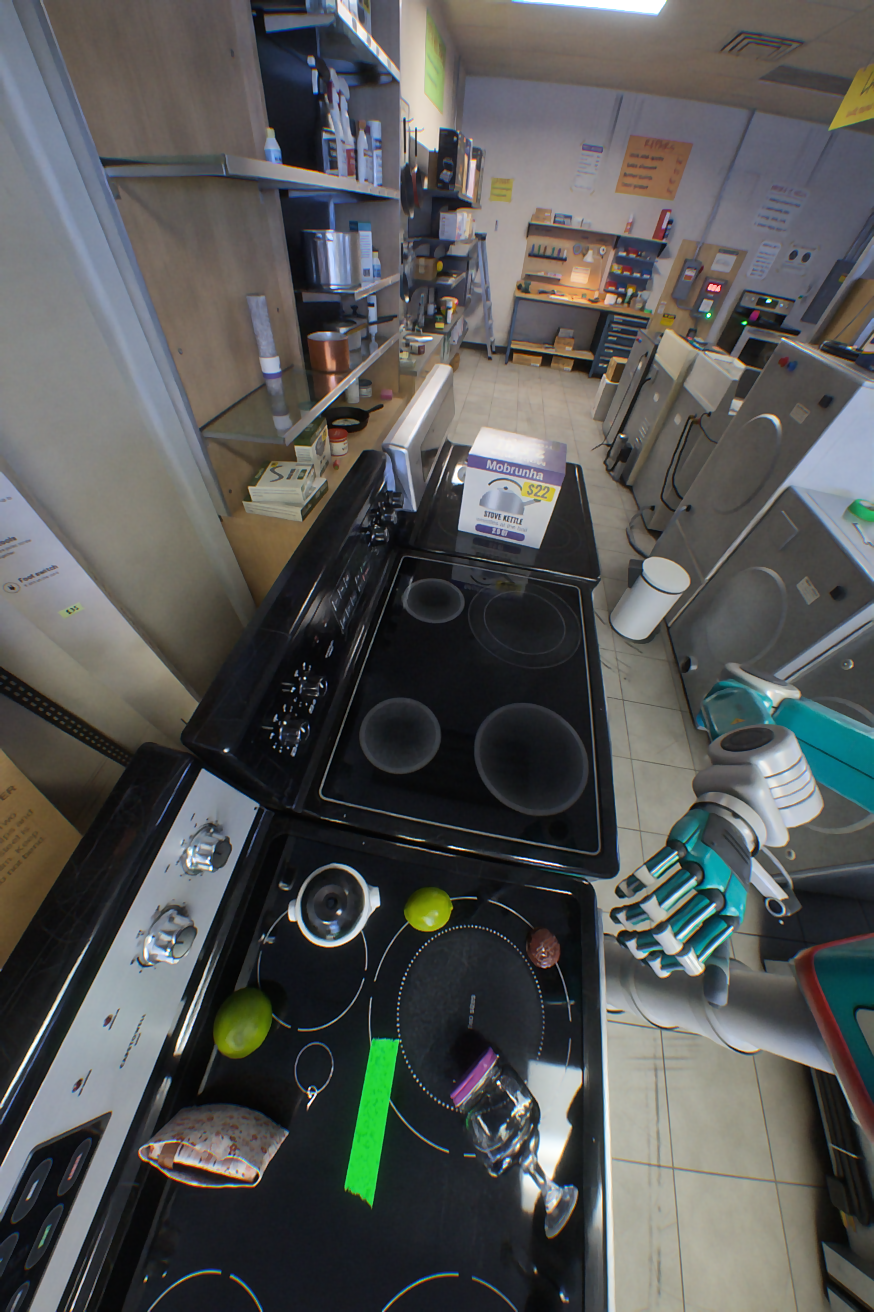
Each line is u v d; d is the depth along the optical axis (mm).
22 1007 260
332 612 627
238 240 1048
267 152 956
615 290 4843
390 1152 385
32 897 570
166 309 875
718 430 2188
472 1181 373
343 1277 324
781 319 4619
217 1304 306
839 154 3525
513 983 493
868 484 1337
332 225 1604
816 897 1338
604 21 2385
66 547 596
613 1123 957
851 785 300
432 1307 314
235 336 1143
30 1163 240
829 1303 736
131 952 332
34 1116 246
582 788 673
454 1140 394
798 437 1367
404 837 608
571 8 2286
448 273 3605
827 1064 329
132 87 652
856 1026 287
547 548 1106
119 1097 316
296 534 1355
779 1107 974
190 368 998
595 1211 359
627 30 2453
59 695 904
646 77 3181
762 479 1532
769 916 1297
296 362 1505
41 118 566
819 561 1231
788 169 3714
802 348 1386
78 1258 303
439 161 2521
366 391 2128
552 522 1194
